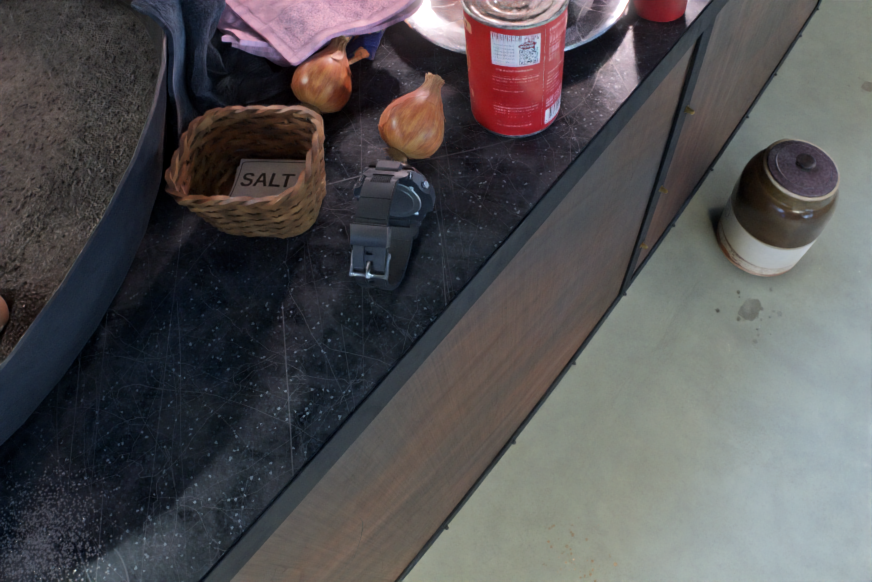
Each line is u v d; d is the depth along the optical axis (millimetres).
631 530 1125
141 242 463
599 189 664
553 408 1267
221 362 403
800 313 1306
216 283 436
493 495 1191
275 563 488
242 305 424
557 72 433
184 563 338
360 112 507
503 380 792
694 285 1373
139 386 400
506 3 398
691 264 1401
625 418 1238
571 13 542
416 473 696
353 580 751
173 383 399
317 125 420
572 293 846
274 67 534
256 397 388
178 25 460
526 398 1013
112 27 534
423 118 438
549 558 1117
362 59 542
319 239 445
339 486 509
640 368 1289
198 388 395
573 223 651
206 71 489
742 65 1037
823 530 1072
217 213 416
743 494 1130
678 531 1112
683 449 1191
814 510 1093
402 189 398
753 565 1060
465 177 460
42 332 331
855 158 1505
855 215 1417
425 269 423
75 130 463
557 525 1147
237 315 420
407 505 751
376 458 547
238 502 354
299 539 502
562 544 1128
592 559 1106
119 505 359
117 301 438
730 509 1119
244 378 396
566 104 488
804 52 1723
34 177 442
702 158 1211
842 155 1514
